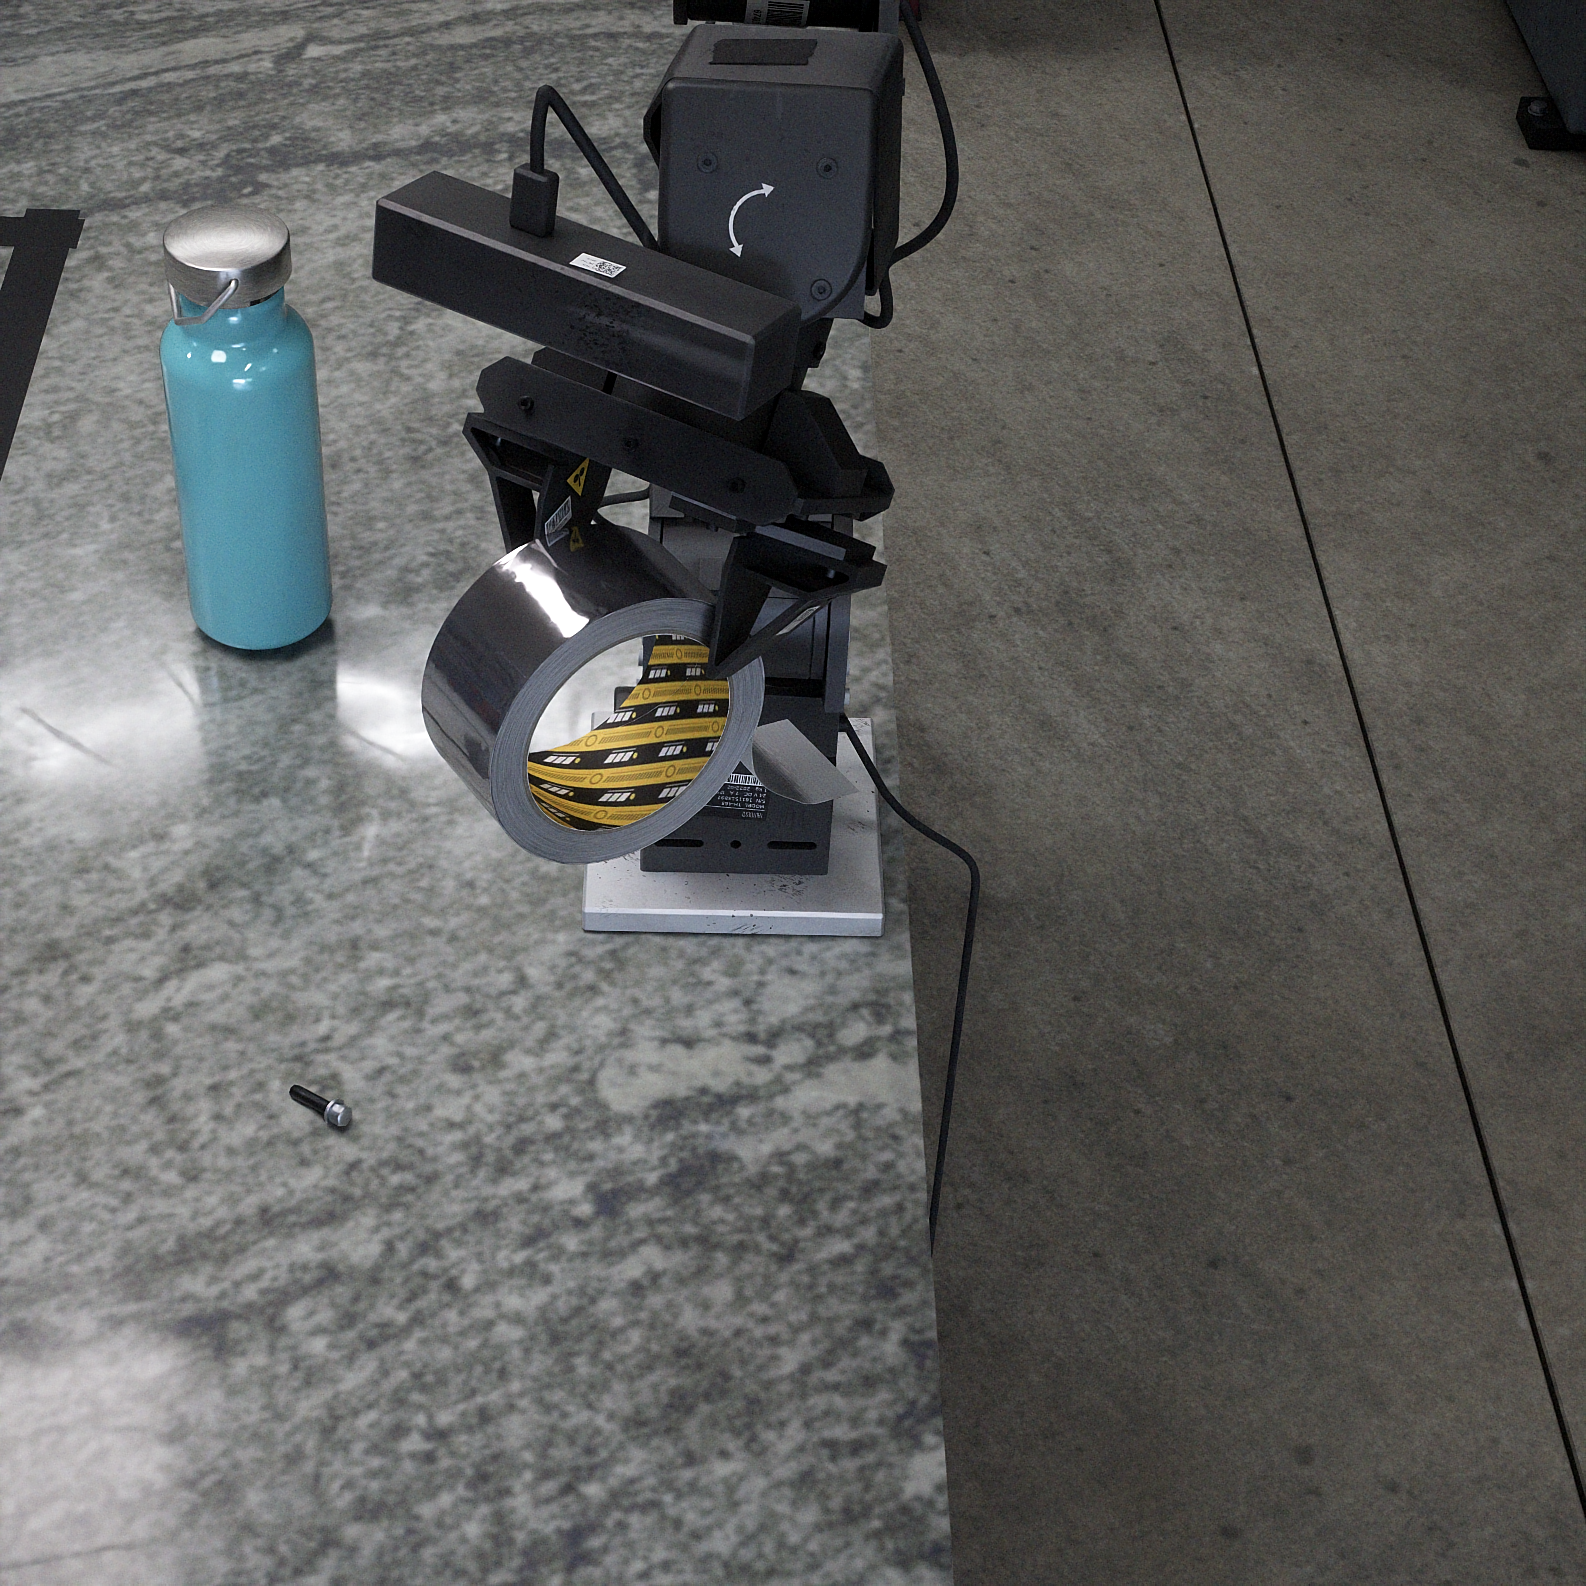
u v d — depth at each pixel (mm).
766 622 1182
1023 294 3046
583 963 1281
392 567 1477
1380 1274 2121
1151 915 2381
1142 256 3111
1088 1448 1999
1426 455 2871
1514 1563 1948
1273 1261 2125
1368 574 2727
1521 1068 2277
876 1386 1124
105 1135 1197
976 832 2443
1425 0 3568
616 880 1299
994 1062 2255
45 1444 1087
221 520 1359
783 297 838
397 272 836
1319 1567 1938
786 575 927
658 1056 1243
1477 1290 2115
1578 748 2559
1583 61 3223
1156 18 3501
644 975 1277
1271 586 2706
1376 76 3423
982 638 2630
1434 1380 2054
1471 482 2841
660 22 1904
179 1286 1143
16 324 1617
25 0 1885
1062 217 3161
